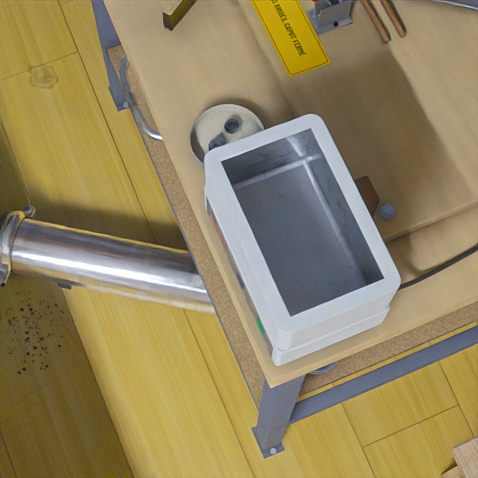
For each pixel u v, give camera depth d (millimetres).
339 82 1084
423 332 1549
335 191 936
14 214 1727
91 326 1772
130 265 1694
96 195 1862
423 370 1752
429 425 1716
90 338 1764
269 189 986
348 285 952
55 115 1920
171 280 1689
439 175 1046
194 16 1133
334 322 897
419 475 1685
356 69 1090
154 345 1762
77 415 1715
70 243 1706
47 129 1910
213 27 1128
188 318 1780
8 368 1742
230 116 1086
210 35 1124
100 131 1909
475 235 1042
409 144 1059
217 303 1562
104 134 1907
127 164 1885
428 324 1554
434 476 1684
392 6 1121
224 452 1696
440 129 1066
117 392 1731
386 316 1010
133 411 1719
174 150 1072
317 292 949
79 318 1777
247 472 1684
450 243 1039
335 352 996
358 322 946
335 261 960
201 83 1102
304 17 1113
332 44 1101
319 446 1701
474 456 1451
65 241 1708
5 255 1698
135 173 1879
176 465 1687
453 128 1066
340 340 988
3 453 1688
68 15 2002
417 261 1031
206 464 1688
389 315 1010
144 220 1845
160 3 1139
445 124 1068
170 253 1711
